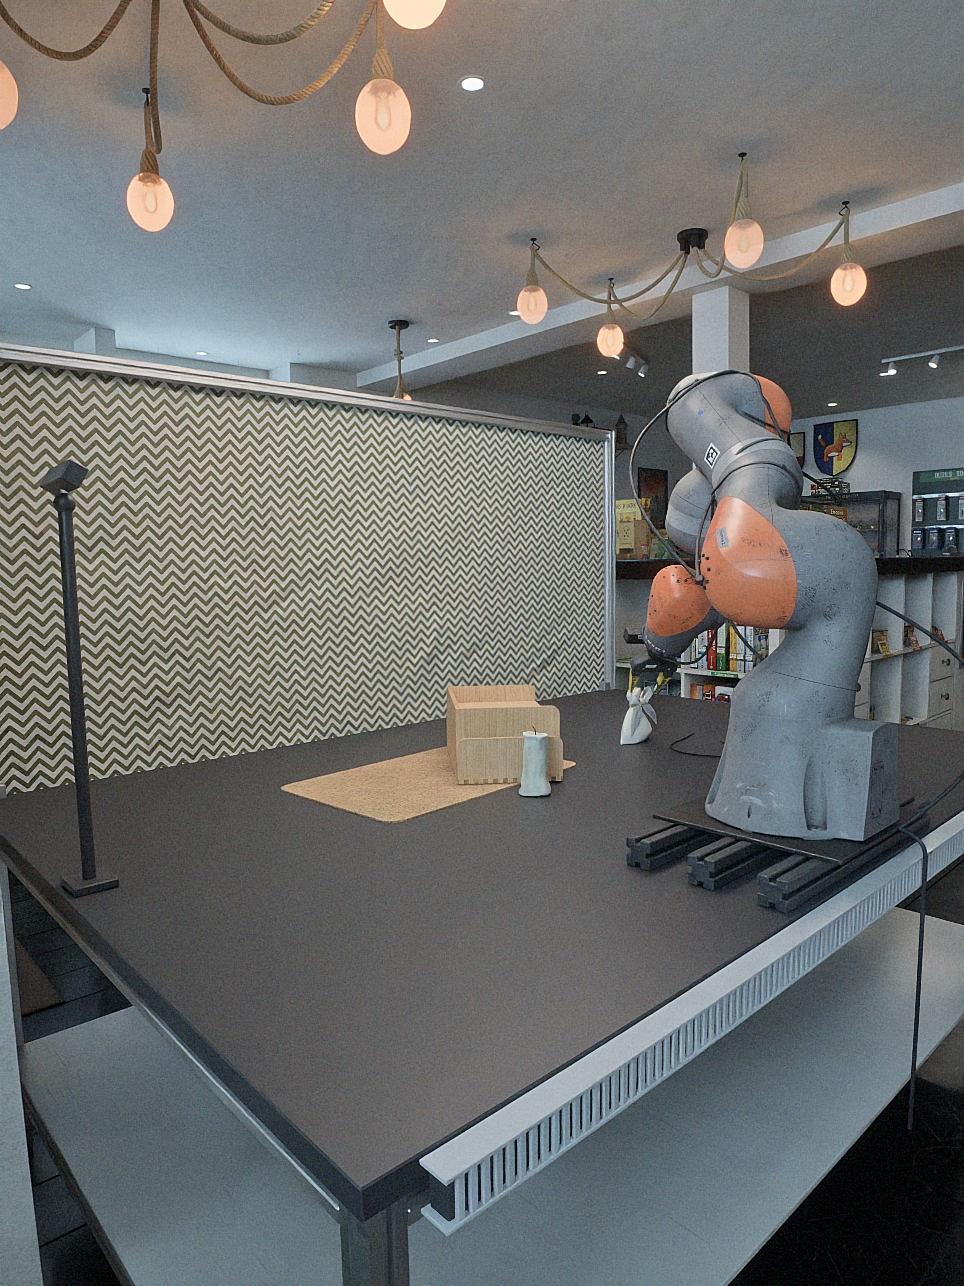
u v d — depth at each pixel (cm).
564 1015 75.9
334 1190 57.2
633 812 138.2
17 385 152.2
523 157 280.0
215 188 297.5
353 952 89.4
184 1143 127.2
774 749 112.4
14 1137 92.2
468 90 238.3
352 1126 61.0
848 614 111.1
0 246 342.7
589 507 264.9
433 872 112.7
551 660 256.8
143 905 102.7
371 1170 56.3
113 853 122.0
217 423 179.4
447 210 321.9
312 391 192.2
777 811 110.8
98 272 378.0
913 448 773.5
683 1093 137.7
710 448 133.8
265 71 226.5
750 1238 106.6
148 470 169.9
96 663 165.1
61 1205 143.1
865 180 298.1
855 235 329.7
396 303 436.5
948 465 752.0
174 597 175.2
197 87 233.1
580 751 184.2
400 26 208.5
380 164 283.0
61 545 104.2
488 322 474.4
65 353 154.8
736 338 392.4
